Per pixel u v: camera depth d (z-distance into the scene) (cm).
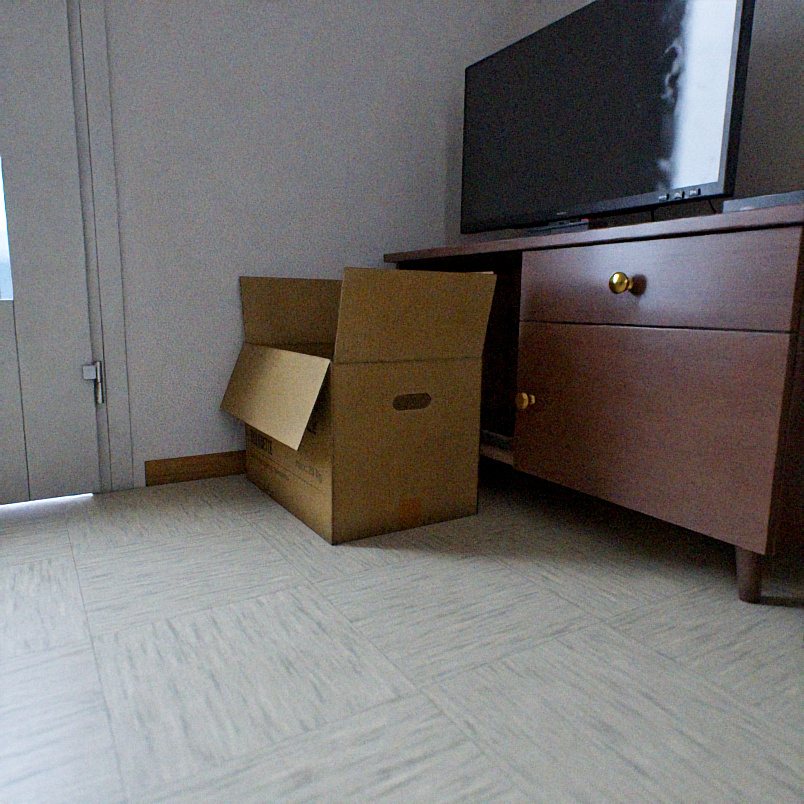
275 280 148.7
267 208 147.4
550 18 162.8
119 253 131.1
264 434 135.1
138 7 127.7
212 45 136.0
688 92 107.0
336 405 105.3
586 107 125.7
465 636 79.8
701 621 84.8
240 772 56.5
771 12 117.0
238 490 139.6
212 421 147.8
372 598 89.6
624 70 117.5
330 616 84.3
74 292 126.4
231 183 142.2
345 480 108.4
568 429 109.8
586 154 126.4
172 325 139.9
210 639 78.3
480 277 112.8
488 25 172.4
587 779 56.3
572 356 107.8
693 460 89.7
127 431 137.0
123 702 66.0
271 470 132.9
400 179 164.9
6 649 75.7
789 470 82.0
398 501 115.0
